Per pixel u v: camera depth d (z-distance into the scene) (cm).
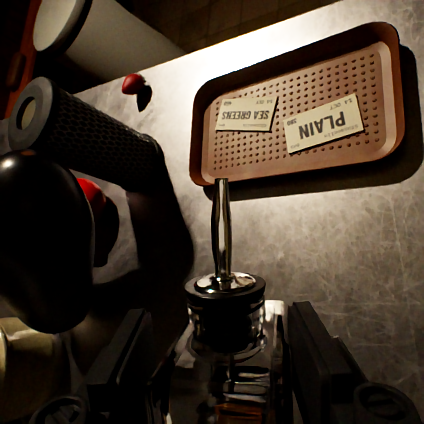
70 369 34.7
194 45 172.5
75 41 110.0
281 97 26.5
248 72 27.8
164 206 31.7
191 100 32.4
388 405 6.8
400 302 19.5
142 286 31.2
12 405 30.2
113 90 40.2
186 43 176.5
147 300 30.5
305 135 24.5
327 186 23.2
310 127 24.4
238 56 30.1
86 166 27.7
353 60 23.7
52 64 152.7
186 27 178.9
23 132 24.1
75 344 35.0
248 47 29.7
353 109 22.8
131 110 37.4
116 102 39.3
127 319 10.4
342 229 22.1
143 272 31.5
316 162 23.8
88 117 26.0
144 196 33.5
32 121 23.7
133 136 30.3
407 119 21.2
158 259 30.8
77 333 35.1
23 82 131.2
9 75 130.7
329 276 22.0
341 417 7.1
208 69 31.9
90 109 26.8
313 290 22.4
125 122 37.6
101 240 35.9
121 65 122.8
